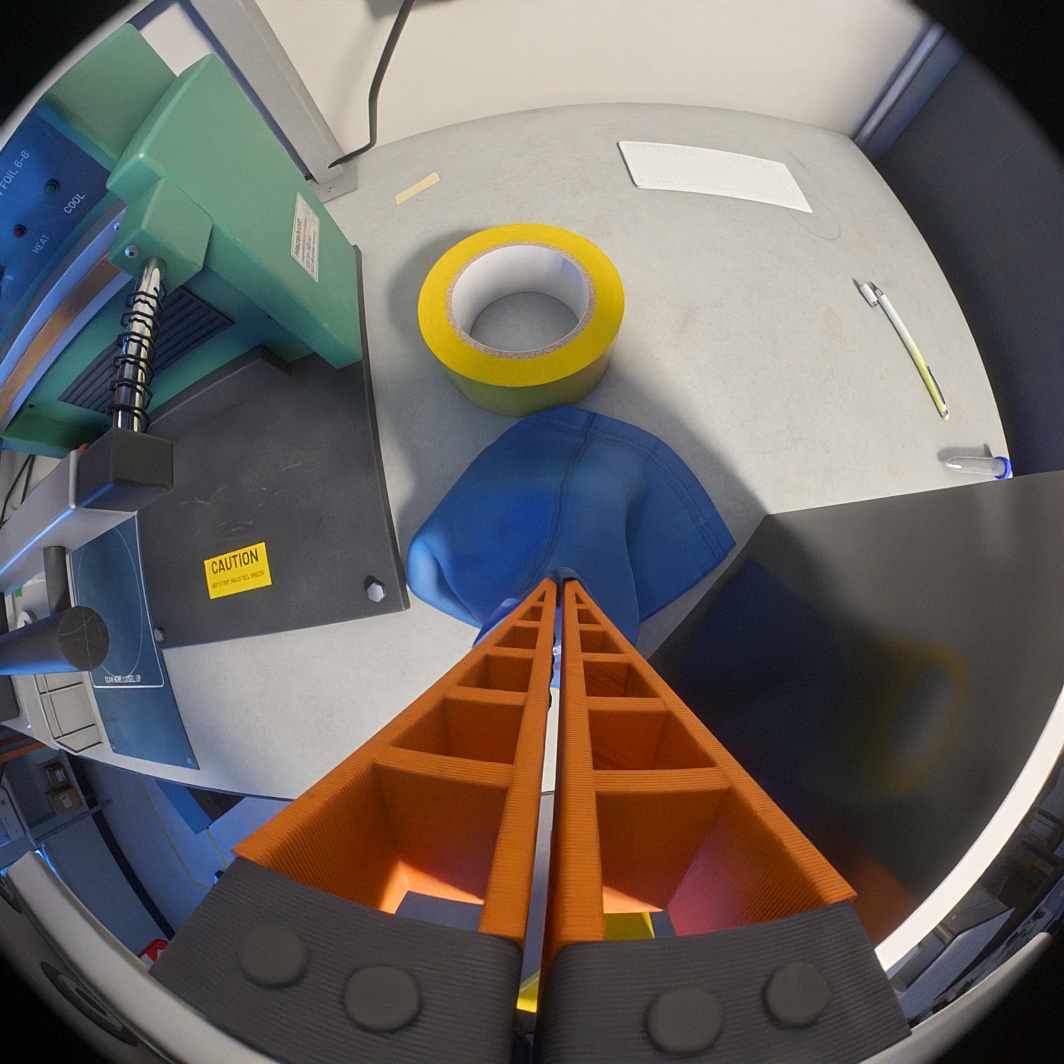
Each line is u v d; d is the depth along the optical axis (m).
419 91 0.209
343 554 0.238
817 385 0.227
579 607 0.093
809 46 0.115
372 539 0.237
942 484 0.214
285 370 0.235
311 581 0.240
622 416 0.238
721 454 0.233
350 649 0.250
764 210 0.229
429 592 0.240
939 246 0.218
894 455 0.220
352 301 0.228
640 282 0.238
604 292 0.190
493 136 0.249
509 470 0.219
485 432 0.244
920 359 0.209
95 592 0.276
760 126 0.227
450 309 0.196
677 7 0.116
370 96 0.134
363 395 0.239
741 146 0.230
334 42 0.128
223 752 0.260
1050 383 0.140
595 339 0.190
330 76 0.163
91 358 0.132
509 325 0.244
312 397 0.242
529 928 1.123
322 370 0.242
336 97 0.188
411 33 0.141
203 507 0.250
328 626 0.251
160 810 1.283
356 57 0.151
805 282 0.227
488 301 0.242
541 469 0.215
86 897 0.836
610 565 0.178
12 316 0.065
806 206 0.222
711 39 0.146
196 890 1.274
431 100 0.224
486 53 0.178
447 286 0.197
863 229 0.219
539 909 1.122
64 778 1.101
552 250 0.192
